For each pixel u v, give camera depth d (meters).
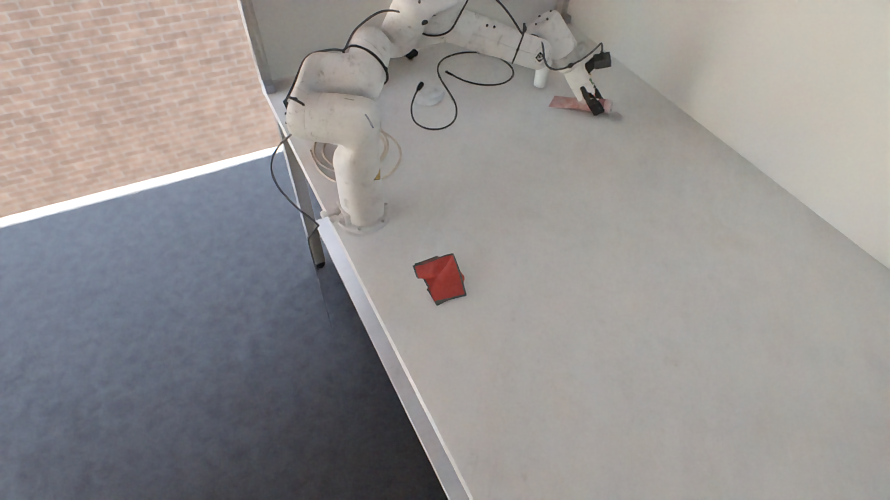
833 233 1.220
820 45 1.124
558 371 0.957
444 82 1.540
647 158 1.362
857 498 0.839
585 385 0.942
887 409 0.941
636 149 1.384
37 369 1.797
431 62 1.607
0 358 1.816
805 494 0.839
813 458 0.877
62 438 1.654
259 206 2.341
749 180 1.326
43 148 4.640
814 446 0.890
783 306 1.077
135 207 2.300
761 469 0.861
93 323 1.922
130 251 2.143
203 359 1.852
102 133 4.784
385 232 1.152
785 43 1.187
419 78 1.547
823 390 0.959
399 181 1.259
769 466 0.865
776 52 1.212
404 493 1.601
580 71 1.338
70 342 1.868
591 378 0.951
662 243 1.173
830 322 1.057
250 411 1.741
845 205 1.192
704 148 1.401
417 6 1.042
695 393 0.942
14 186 4.763
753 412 0.924
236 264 2.128
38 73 4.202
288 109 0.940
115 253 2.133
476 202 1.227
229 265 2.123
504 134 1.397
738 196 1.285
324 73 0.985
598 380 0.949
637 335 1.015
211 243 2.192
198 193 2.374
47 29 4.017
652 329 1.025
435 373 0.942
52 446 1.637
